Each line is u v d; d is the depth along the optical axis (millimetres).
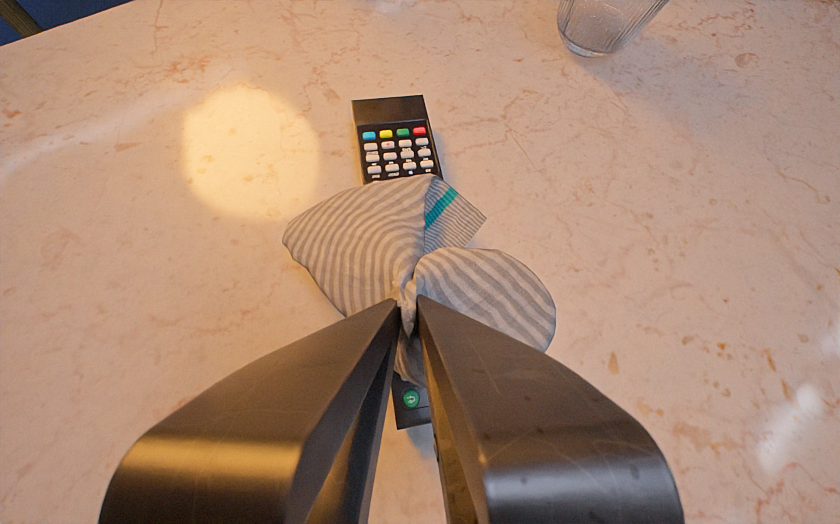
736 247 214
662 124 247
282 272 186
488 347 58
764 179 235
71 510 142
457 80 248
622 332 188
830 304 204
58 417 154
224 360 168
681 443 170
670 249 210
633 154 235
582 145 234
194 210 196
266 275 185
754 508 161
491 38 267
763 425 176
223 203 199
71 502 143
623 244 208
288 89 233
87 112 214
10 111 211
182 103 222
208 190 201
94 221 189
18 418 153
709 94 262
